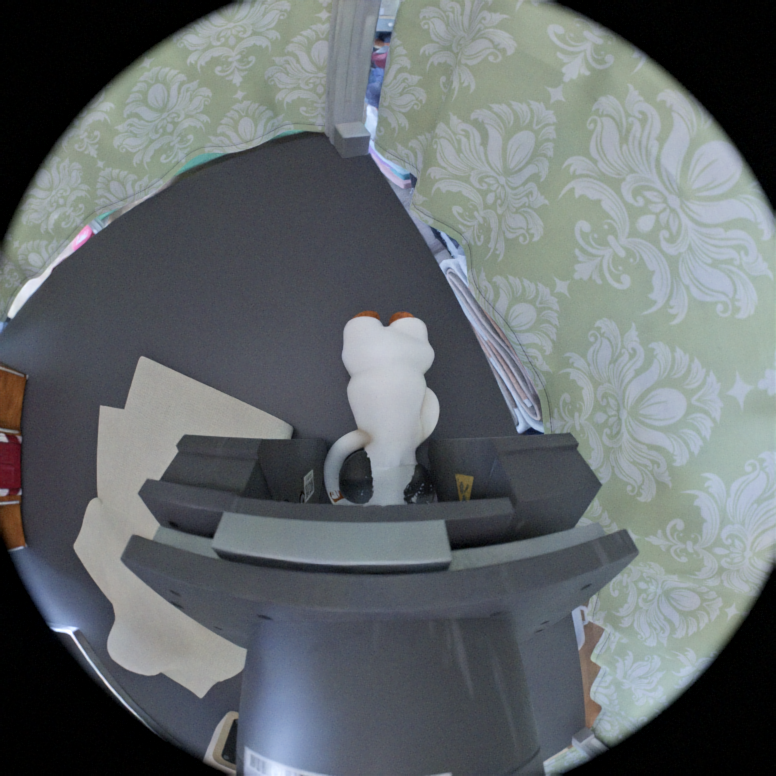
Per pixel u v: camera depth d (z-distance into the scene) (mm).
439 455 130
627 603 130
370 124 537
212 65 87
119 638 88
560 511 58
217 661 91
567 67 50
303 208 192
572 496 55
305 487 104
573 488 55
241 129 171
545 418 188
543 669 152
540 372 182
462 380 186
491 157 127
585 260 109
